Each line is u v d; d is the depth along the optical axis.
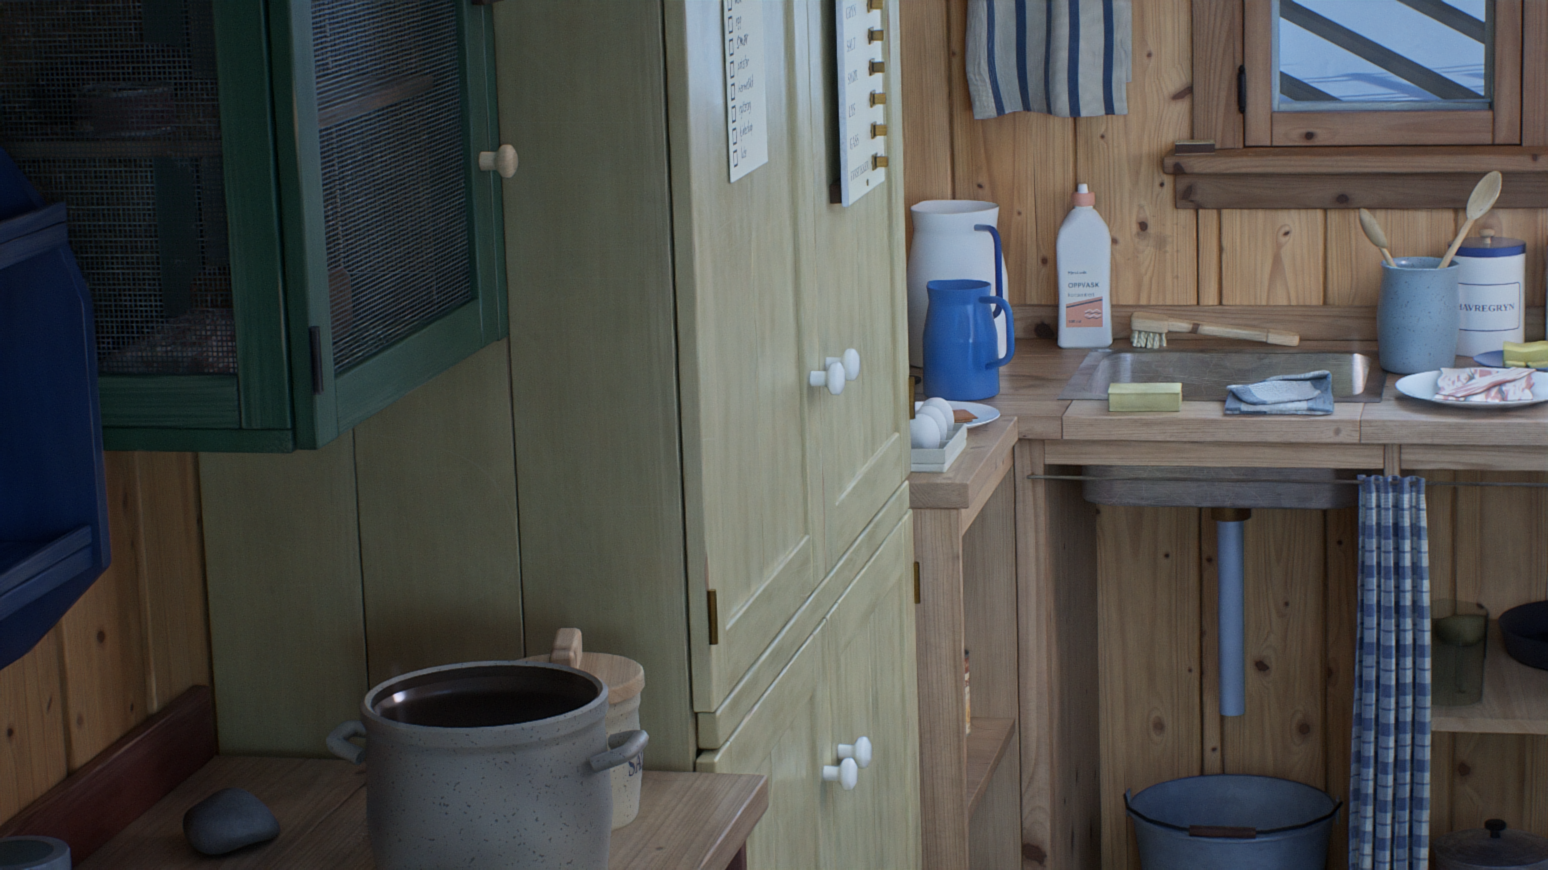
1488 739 4.928
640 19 2.923
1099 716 5.052
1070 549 4.701
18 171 2.458
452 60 2.822
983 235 4.703
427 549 3.071
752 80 3.184
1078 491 4.775
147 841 2.882
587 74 2.944
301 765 3.079
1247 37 4.793
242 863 2.817
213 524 3.113
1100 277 4.818
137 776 2.939
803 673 3.422
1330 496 4.463
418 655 3.095
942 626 4.071
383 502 3.071
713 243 3.055
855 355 3.497
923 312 4.718
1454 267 4.547
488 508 3.050
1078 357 4.783
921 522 4.050
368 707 2.644
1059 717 4.614
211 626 3.135
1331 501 4.464
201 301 2.837
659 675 3.047
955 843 4.126
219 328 2.663
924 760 4.112
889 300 3.880
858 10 3.571
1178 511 4.958
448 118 2.798
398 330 2.885
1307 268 4.842
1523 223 4.762
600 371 2.999
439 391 3.036
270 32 2.426
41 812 2.751
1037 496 4.452
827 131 3.534
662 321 2.976
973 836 4.572
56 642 2.841
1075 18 4.750
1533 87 4.719
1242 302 4.873
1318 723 4.979
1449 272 4.544
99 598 2.905
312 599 3.107
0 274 2.466
